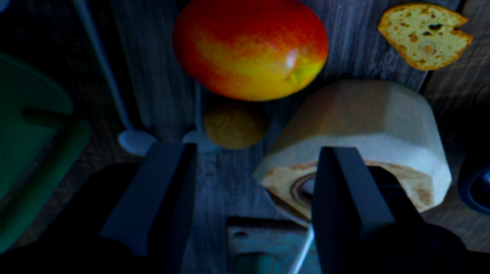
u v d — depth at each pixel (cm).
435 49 30.6
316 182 9.9
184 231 8.0
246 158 40.4
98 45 27.9
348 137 26.7
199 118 33.6
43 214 46.3
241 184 43.8
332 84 32.4
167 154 7.8
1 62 28.4
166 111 34.7
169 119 35.5
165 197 6.5
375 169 9.6
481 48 31.3
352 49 30.7
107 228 5.5
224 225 50.6
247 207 47.6
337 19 28.6
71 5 26.7
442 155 29.9
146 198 6.4
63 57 29.8
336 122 27.7
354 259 6.9
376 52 31.1
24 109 28.4
